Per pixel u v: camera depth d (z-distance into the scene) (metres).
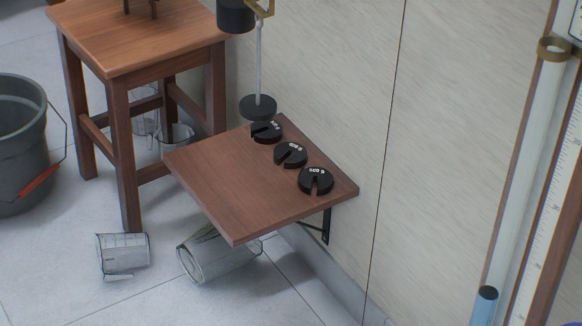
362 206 1.741
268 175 1.742
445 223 1.506
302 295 1.972
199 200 1.681
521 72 1.220
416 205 1.567
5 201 2.107
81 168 2.245
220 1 1.515
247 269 2.031
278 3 1.767
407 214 1.604
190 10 1.971
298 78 1.798
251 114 1.563
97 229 2.123
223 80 2.001
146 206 2.192
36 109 2.182
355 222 1.788
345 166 1.747
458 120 1.380
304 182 1.701
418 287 1.655
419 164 1.516
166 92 2.257
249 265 2.041
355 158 1.702
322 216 1.911
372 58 1.535
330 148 1.777
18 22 2.879
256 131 1.833
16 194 2.109
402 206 1.610
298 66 1.781
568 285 1.281
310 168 1.734
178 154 1.787
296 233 2.036
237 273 2.020
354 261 1.849
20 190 2.110
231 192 1.699
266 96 1.608
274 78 1.893
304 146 1.818
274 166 1.764
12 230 2.113
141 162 2.327
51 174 2.221
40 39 2.800
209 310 1.931
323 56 1.680
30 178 2.116
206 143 1.818
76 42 1.860
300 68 1.776
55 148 2.365
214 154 1.790
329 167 1.766
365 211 1.737
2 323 1.888
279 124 1.847
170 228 2.132
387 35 1.472
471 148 1.374
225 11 1.504
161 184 2.259
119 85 1.828
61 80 2.621
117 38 1.869
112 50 1.831
